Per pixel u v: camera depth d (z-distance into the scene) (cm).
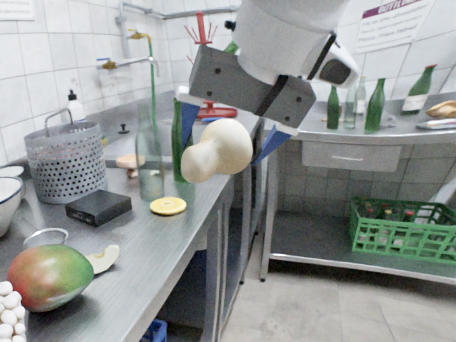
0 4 84.3
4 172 84.8
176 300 137.4
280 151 185.2
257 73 27.2
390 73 135.1
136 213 69.6
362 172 159.5
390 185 153.5
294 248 155.2
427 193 146.7
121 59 150.2
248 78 28.9
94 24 128.1
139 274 49.2
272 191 142.8
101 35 133.6
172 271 49.2
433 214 137.0
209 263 92.4
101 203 69.4
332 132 116.4
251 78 28.8
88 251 57.8
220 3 163.9
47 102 110.6
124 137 136.1
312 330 124.2
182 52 191.5
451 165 138.7
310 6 19.6
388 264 125.4
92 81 132.0
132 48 158.5
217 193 73.3
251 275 173.1
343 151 115.3
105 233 63.2
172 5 179.5
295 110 30.3
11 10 88.5
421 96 125.7
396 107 137.8
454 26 123.4
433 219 136.2
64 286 40.6
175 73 200.5
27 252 42.6
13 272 40.7
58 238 64.0
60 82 115.0
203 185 79.0
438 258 121.8
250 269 178.4
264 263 159.7
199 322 122.3
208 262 92.5
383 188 156.1
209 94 31.5
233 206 218.7
